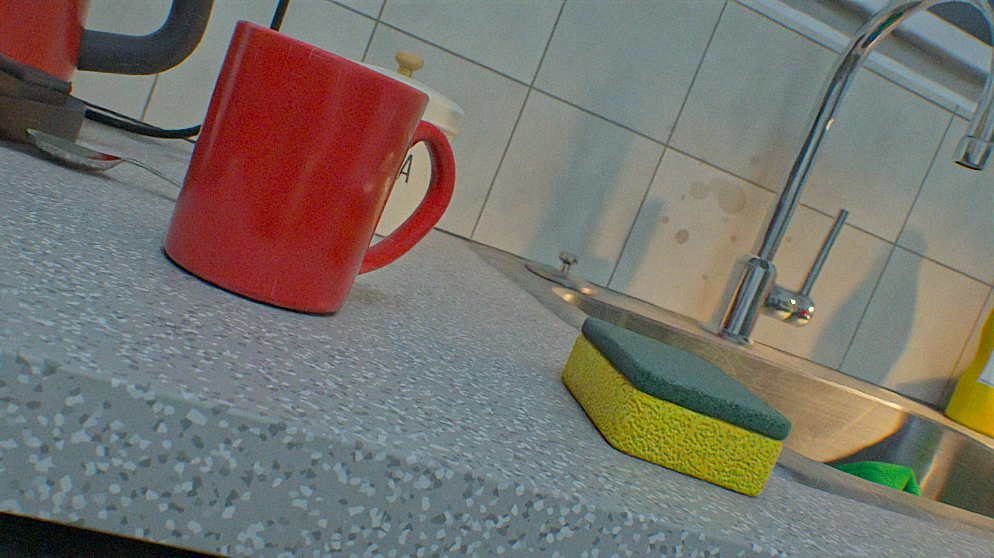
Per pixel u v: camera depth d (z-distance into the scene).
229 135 0.351
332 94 0.344
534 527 0.276
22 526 0.255
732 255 0.985
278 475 0.250
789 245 1.003
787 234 0.999
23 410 0.227
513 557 0.276
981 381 1.003
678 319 0.917
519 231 0.910
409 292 0.505
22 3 0.474
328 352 0.329
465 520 0.269
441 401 0.324
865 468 0.729
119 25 0.768
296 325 0.348
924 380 1.099
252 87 0.347
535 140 0.894
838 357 1.055
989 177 1.060
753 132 0.960
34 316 0.252
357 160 0.355
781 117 0.965
